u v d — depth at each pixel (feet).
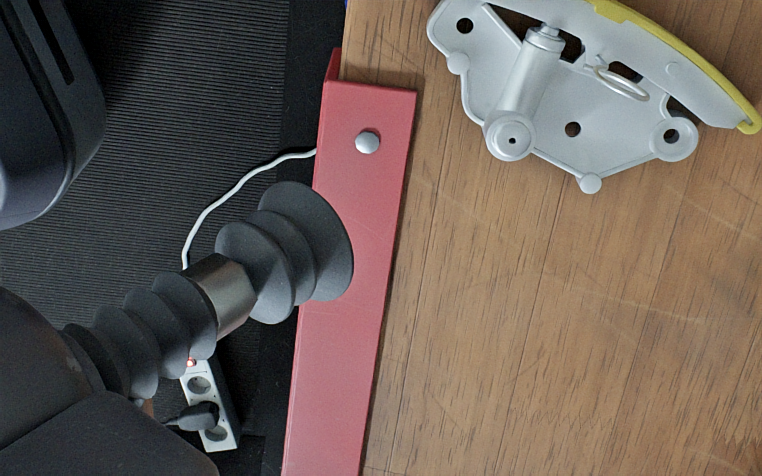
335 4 3.682
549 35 0.793
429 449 1.037
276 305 0.458
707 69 0.807
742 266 0.935
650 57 0.806
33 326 0.329
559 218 0.909
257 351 4.413
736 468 1.052
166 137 3.913
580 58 0.813
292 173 4.007
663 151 0.858
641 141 0.846
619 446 1.037
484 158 0.880
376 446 1.034
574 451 1.040
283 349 4.414
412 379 0.994
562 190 0.896
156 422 0.296
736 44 0.832
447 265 0.932
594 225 0.913
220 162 3.966
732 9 0.818
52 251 4.152
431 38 0.800
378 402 1.007
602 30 0.795
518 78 0.803
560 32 0.826
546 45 0.788
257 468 4.727
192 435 4.628
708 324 0.965
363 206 0.890
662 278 0.940
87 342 0.376
